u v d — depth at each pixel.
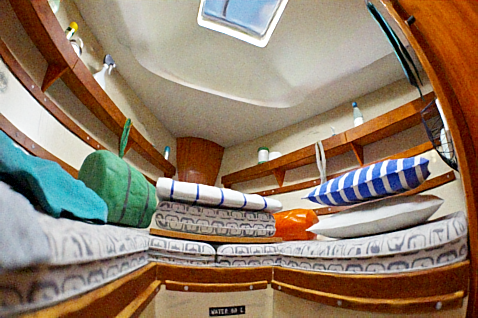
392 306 0.188
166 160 1.322
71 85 0.484
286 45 0.985
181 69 1.057
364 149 0.911
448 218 0.225
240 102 1.301
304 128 1.346
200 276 0.445
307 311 0.371
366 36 0.731
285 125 1.478
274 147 1.504
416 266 0.194
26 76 0.232
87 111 0.631
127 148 0.904
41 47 0.276
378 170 0.399
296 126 1.408
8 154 0.080
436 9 0.198
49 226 0.096
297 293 0.398
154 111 1.353
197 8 0.807
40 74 0.310
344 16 0.741
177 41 0.924
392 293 0.208
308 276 0.403
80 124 0.575
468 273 0.087
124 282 0.204
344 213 0.493
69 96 0.500
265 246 0.586
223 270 0.476
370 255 0.288
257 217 0.652
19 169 0.089
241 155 1.765
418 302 0.148
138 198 0.598
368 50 0.757
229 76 1.187
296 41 0.947
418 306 0.145
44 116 0.349
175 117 1.490
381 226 0.371
